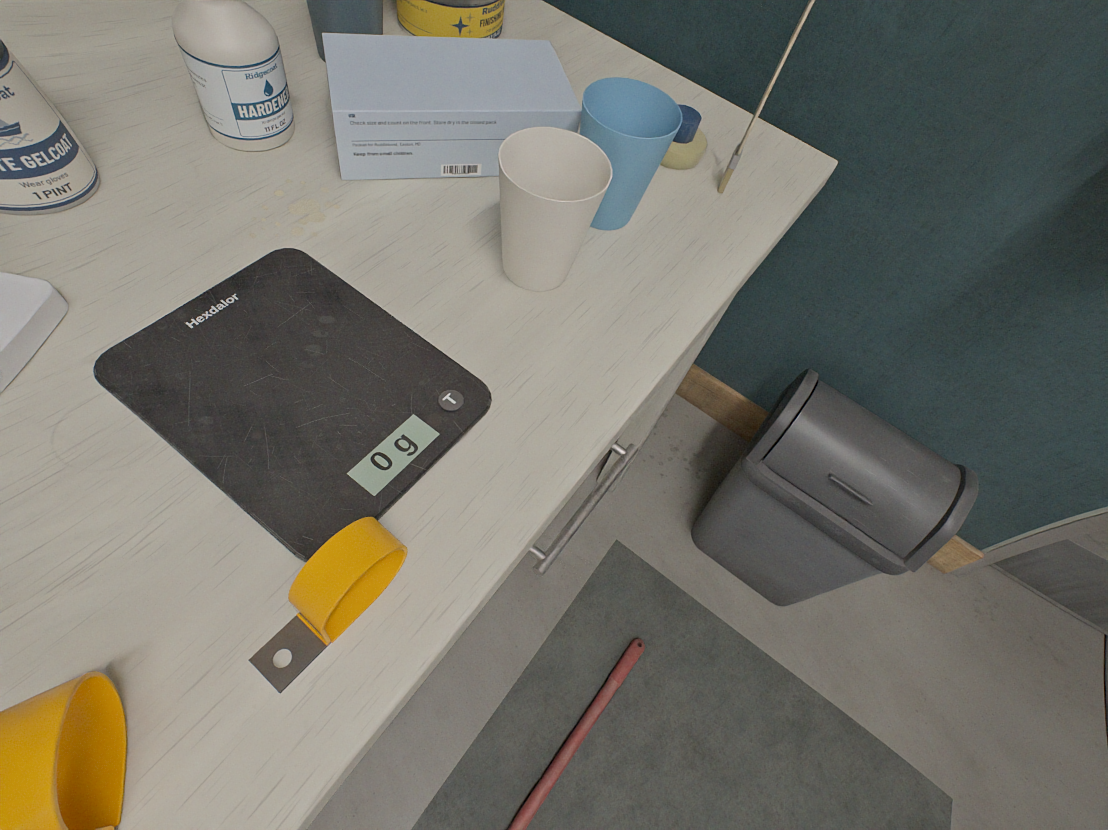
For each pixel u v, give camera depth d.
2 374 0.407
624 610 1.280
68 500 0.378
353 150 0.546
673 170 0.664
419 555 0.394
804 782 1.163
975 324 1.059
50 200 0.486
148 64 0.612
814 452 1.017
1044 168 0.880
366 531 0.340
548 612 1.253
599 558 1.332
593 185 0.495
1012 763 1.257
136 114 0.571
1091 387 1.025
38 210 0.488
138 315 0.456
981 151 0.903
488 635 1.210
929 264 1.040
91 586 0.355
